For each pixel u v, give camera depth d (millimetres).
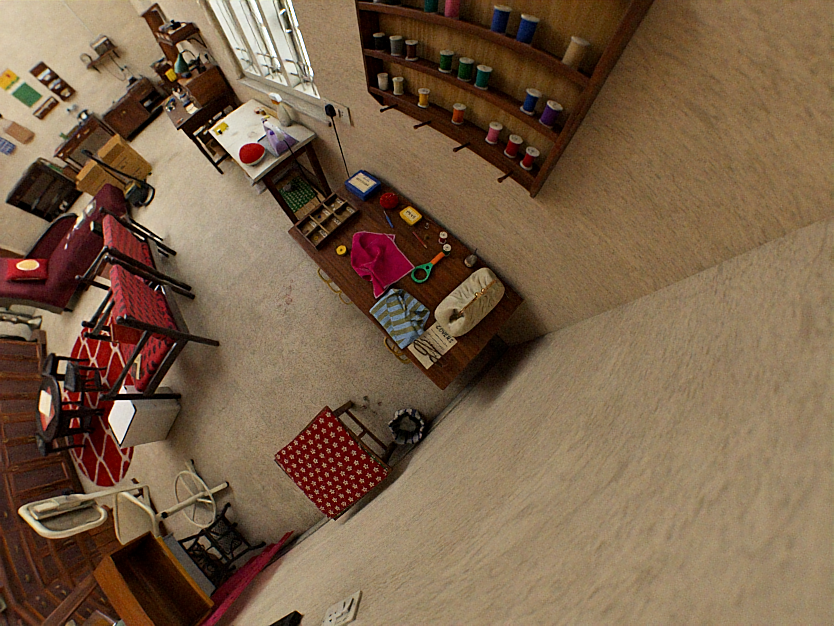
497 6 194
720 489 102
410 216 955
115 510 652
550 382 632
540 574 186
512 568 223
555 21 185
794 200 113
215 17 638
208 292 1653
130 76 1695
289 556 1006
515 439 548
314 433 1031
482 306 821
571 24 176
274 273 1688
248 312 1624
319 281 1677
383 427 1489
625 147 278
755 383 122
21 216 1413
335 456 1016
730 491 93
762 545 53
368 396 1527
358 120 770
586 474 274
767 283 149
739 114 117
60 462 1046
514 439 552
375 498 1002
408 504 688
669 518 125
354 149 980
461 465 667
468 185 693
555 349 783
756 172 136
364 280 922
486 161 563
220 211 1821
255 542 1245
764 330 135
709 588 62
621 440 264
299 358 1566
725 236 220
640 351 360
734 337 172
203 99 1195
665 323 333
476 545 317
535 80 292
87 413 1186
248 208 1818
